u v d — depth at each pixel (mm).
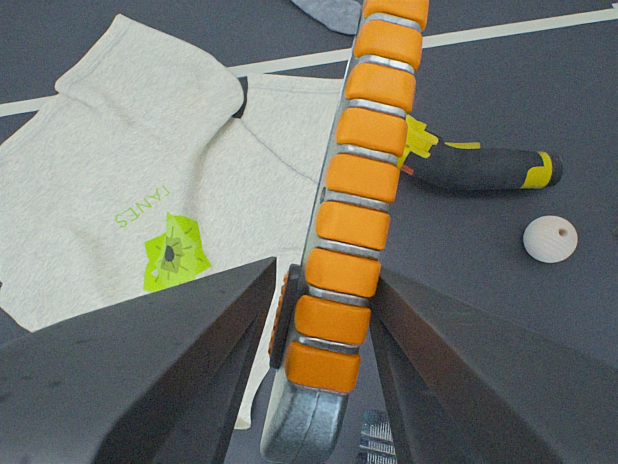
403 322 73
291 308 94
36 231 439
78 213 432
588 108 496
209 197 452
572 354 52
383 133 82
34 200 451
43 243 416
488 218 448
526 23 539
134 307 58
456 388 51
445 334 57
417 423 72
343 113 85
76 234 420
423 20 87
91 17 540
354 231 81
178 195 421
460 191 459
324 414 84
